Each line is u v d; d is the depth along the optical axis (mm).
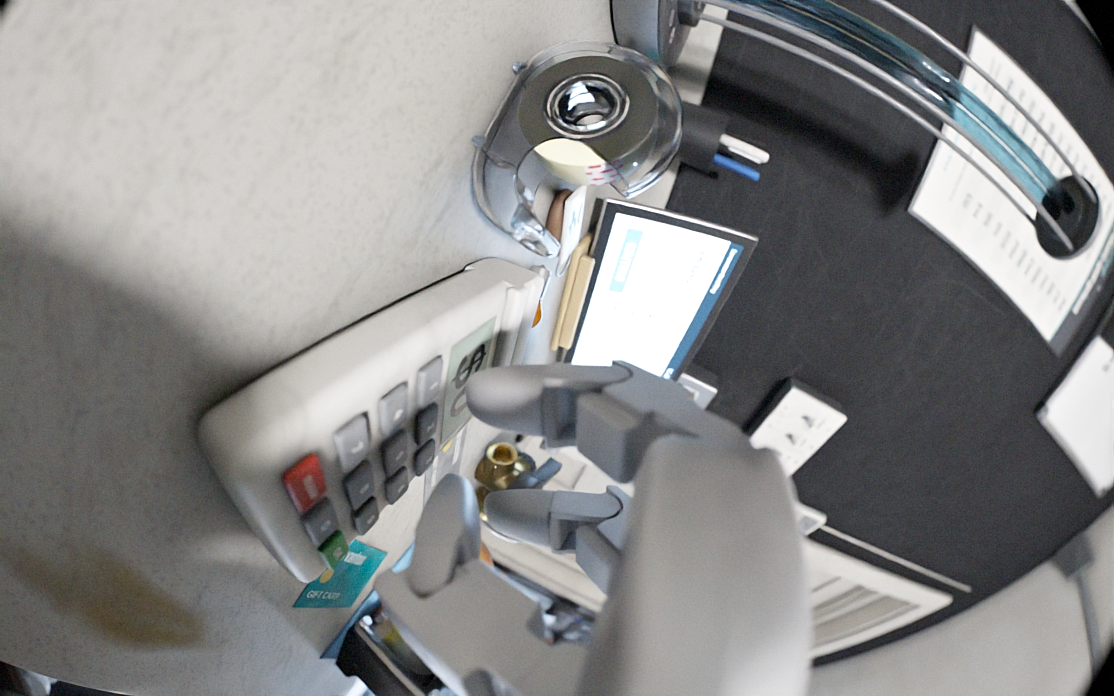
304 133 71
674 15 170
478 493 398
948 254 289
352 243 106
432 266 154
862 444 493
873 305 388
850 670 819
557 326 410
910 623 627
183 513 72
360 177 96
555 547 144
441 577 78
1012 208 193
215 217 60
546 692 50
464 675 54
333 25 58
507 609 69
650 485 68
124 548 51
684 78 351
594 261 345
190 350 66
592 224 366
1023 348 250
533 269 255
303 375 91
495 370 132
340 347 105
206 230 59
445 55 95
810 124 319
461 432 281
